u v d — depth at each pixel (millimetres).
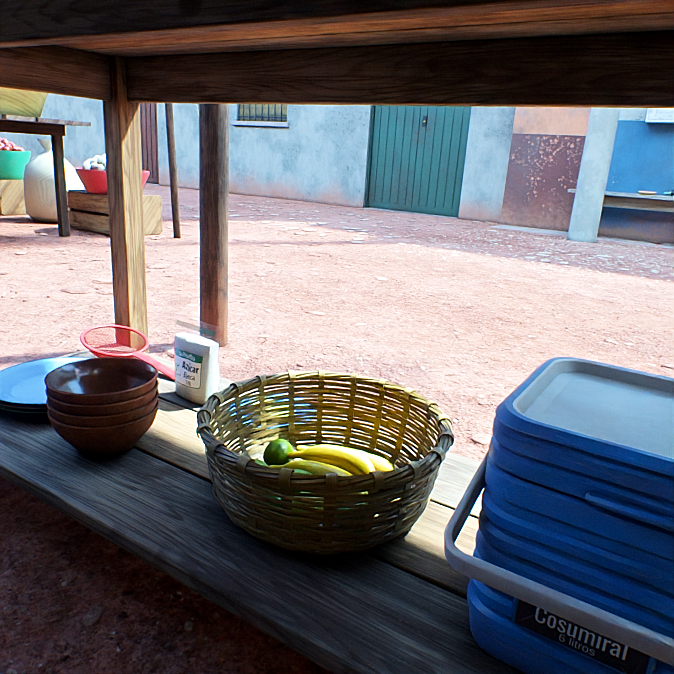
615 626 430
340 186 7686
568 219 6125
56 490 793
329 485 613
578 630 496
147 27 449
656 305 2937
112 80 1214
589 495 461
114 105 1227
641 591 463
